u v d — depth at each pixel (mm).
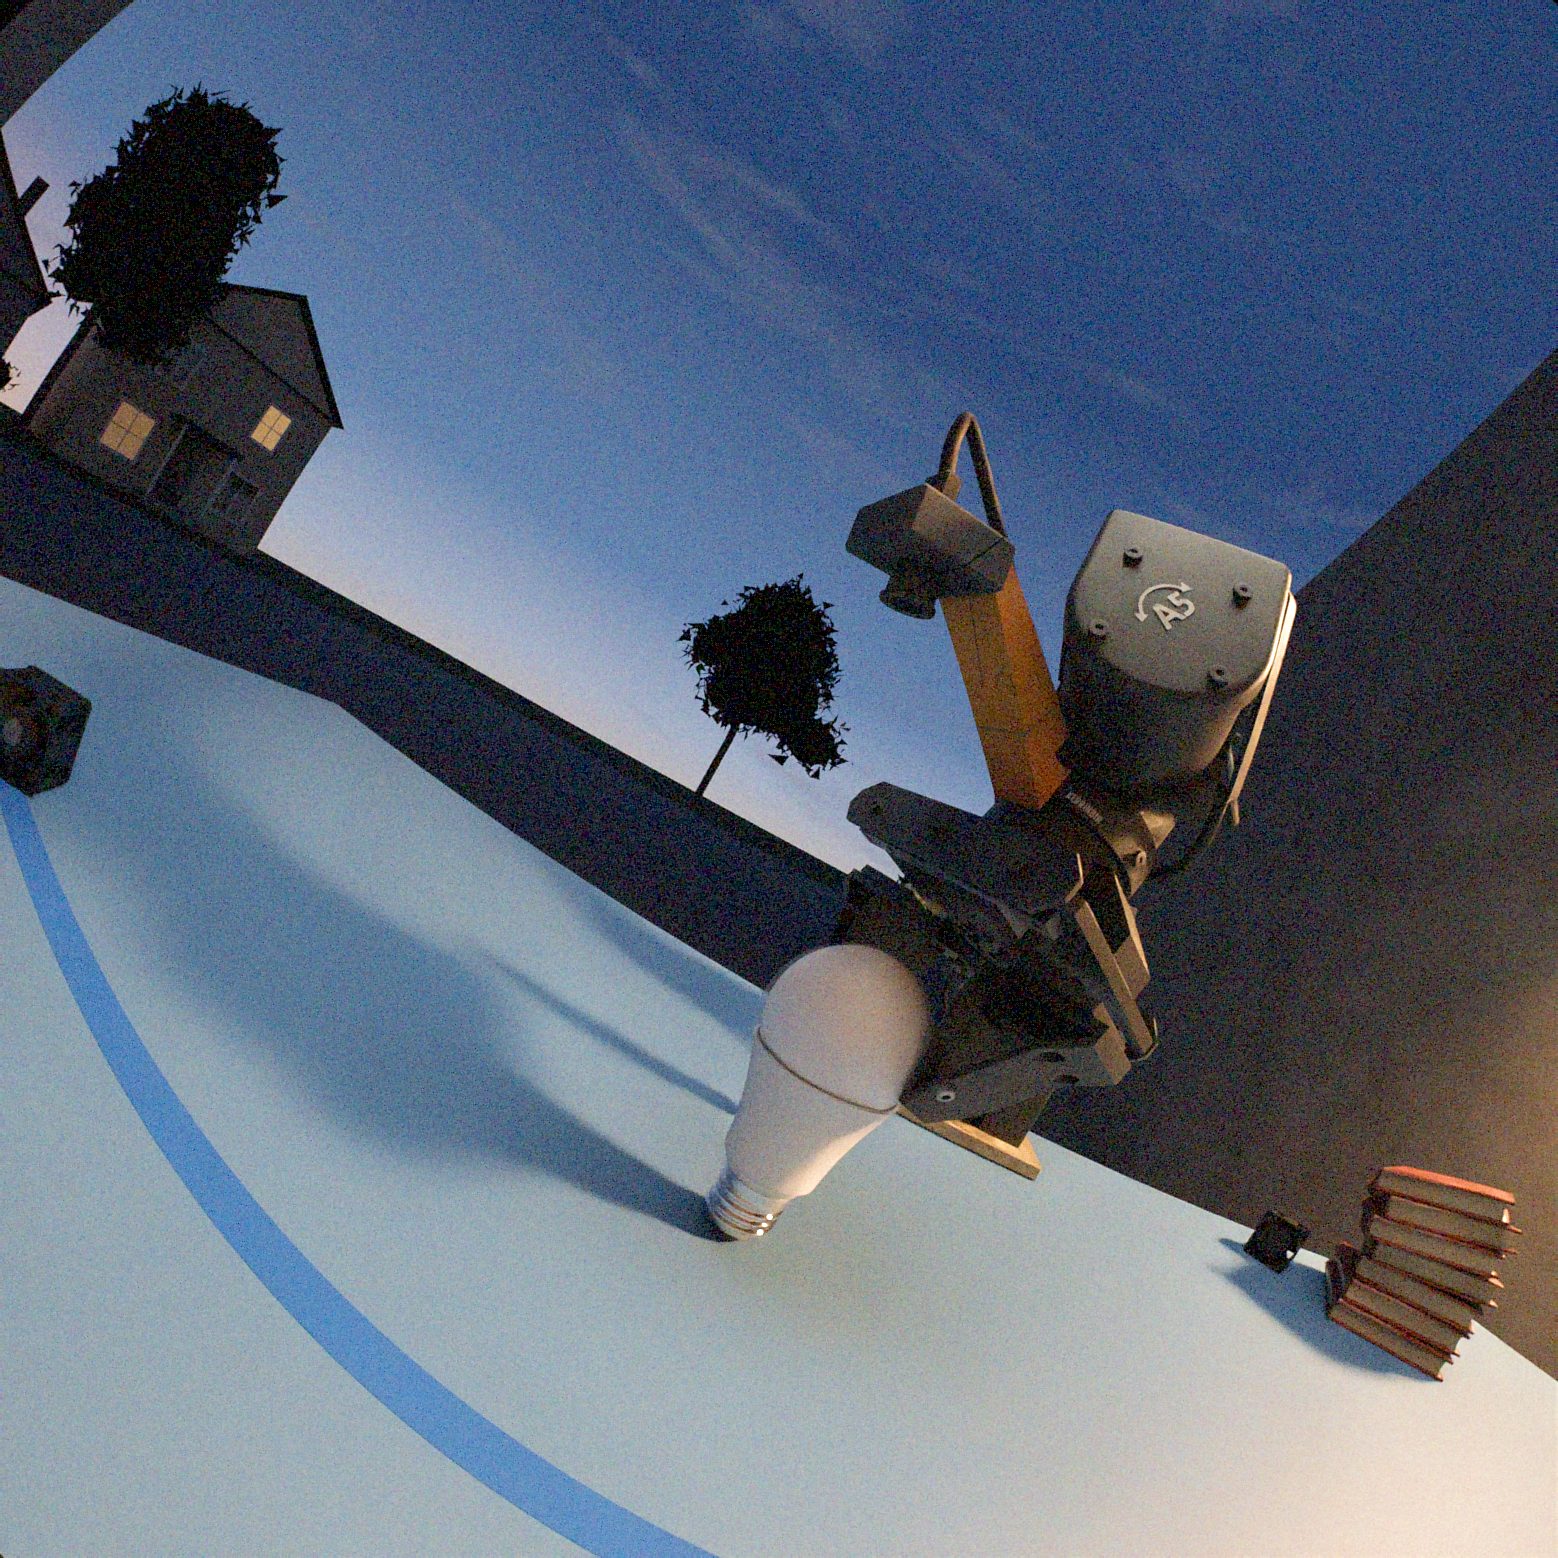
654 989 408
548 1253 143
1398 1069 983
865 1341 162
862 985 182
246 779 314
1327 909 1560
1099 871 186
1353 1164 965
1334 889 1565
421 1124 164
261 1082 134
